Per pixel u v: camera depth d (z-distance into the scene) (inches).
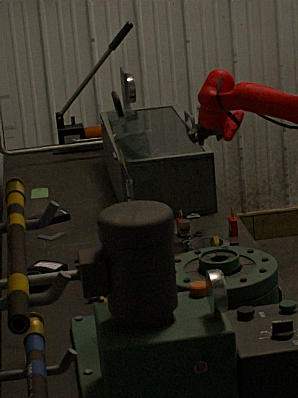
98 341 77.75
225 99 96.58
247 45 195.83
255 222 205.90
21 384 83.40
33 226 45.09
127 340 72.64
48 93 192.91
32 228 45.14
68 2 188.82
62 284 36.82
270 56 197.08
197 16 192.87
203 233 112.65
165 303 73.54
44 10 188.44
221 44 195.10
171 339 72.36
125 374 72.53
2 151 146.56
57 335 91.99
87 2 188.69
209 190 119.95
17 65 190.87
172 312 76.63
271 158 203.27
